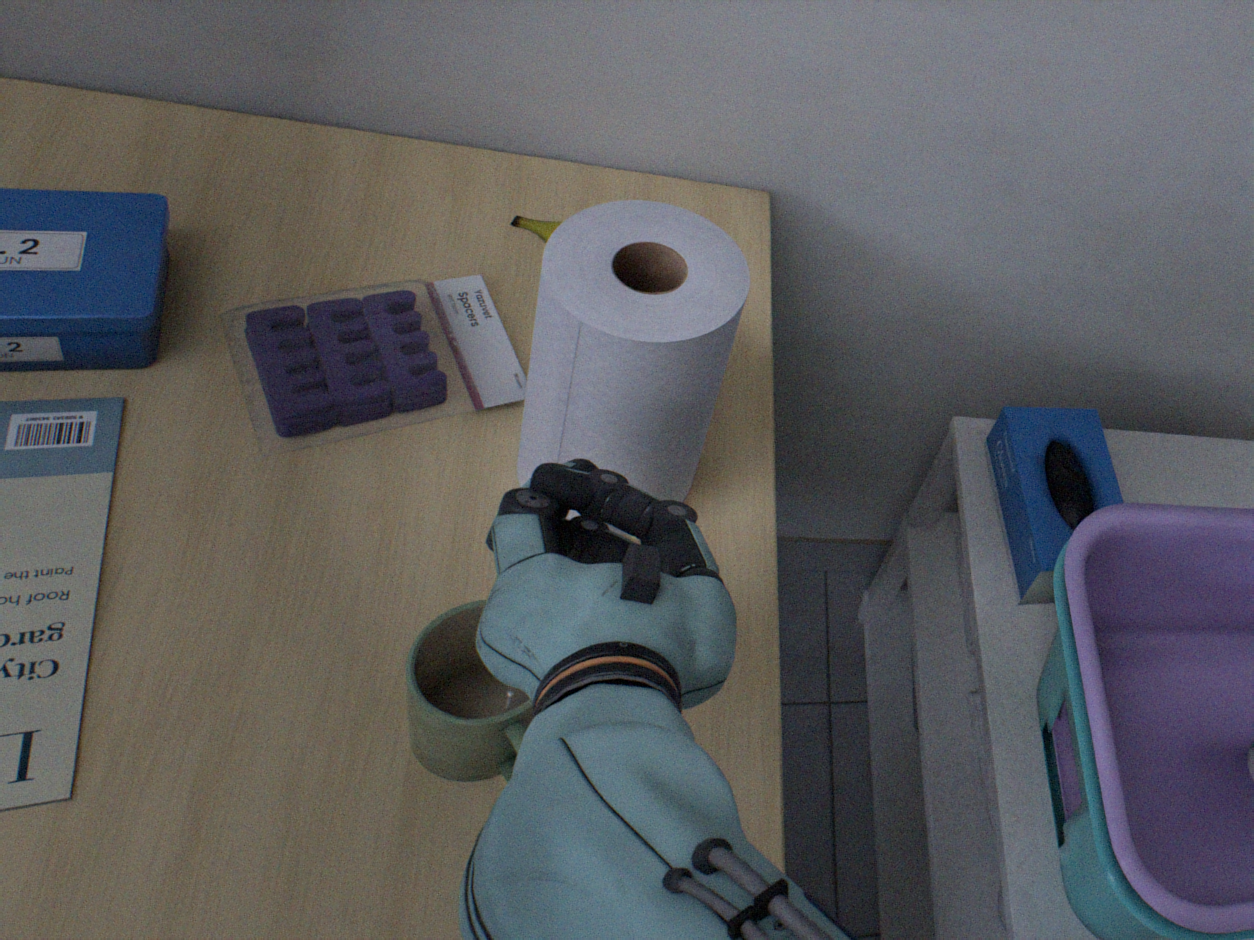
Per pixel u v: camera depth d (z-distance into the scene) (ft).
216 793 2.200
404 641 2.518
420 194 3.272
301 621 2.454
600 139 3.604
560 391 2.525
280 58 3.165
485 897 1.315
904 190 4.049
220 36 3.079
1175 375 5.224
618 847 1.352
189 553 2.443
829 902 4.750
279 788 2.249
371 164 3.265
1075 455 4.541
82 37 2.991
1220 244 4.641
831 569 5.713
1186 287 4.789
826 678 5.361
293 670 2.389
